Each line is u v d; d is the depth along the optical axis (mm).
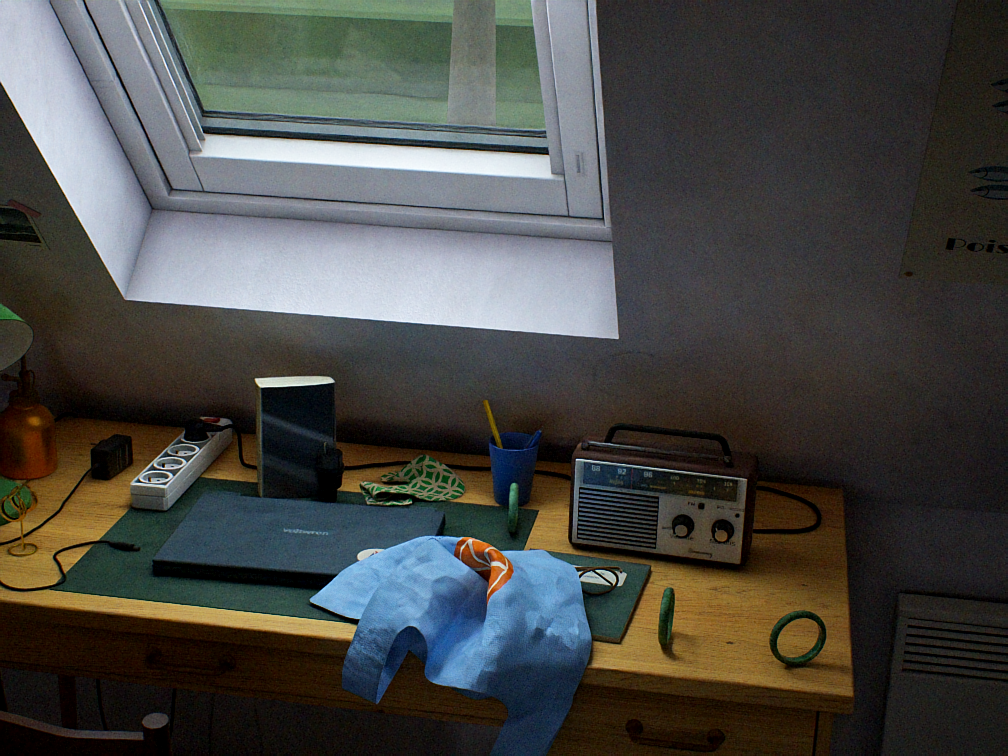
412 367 2430
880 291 2059
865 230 1948
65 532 2264
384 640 1943
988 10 1591
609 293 2302
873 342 2170
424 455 2450
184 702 2950
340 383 2512
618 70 1756
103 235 2283
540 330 2283
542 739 1940
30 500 2335
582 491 2221
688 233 2009
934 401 2284
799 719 1948
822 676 1939
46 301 2421
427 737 2882
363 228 2399
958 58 1657
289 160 2309
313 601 2069
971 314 2074
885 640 2667
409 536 2225
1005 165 1798
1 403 2770
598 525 2231
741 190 1914
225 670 2045
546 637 1940
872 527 2609
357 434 2665
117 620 2045
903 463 2464
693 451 2228
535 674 1923
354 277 2358
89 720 2999
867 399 2307
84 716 2999
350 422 2629
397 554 2108
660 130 1837
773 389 2323
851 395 2304
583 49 1998
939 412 2309
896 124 1766
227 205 2410
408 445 2672
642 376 2347
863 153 1819
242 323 2389
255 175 2351
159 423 2744
